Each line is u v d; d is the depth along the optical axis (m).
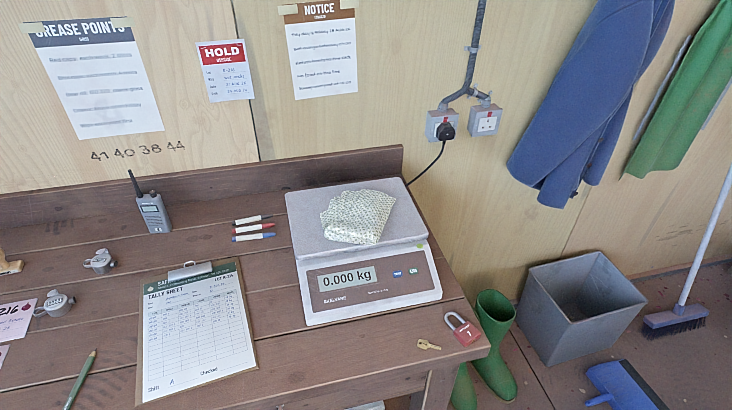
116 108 1.046
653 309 2.081
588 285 1.996
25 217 1.147
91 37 0.937
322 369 0.864
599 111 1.170
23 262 1.054
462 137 1.366
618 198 1.769
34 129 1.031
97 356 0.878
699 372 1.837
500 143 1.421
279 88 1.115
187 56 1.011
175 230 1.163
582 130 1.222
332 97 1.168
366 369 0.866
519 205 1.645
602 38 1.088
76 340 0.905
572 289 2.027
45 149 1.068
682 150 1.611
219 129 1.147
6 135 1.024
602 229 1.884
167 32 0.968
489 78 1.251
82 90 1.001
